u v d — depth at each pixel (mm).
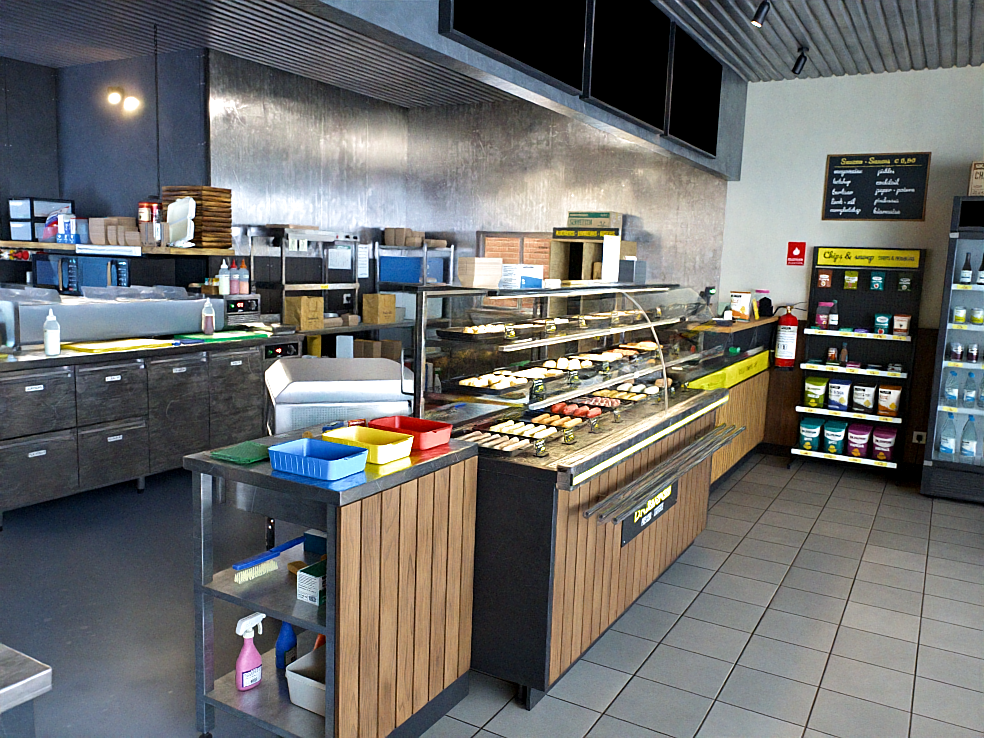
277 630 3204
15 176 6483
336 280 7238
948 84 5615
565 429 2895
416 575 2406
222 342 5204
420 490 2377
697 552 4239
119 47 5875
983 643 3314
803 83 6081
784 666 3063
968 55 5316
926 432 5907
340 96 7041
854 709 2781
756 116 6274
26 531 4190
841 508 5112
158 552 3969
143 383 4741
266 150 6363
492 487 2650
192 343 5053
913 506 5213
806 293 6224
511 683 2869
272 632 3185
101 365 4526
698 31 4934
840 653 3183
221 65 5903
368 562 2190
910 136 5764
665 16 4363
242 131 6135
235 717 2601
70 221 5928
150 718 2578
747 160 6342
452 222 7769
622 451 2873
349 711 2183
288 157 6576
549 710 2707
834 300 5890
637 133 4315
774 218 6285
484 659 2737
